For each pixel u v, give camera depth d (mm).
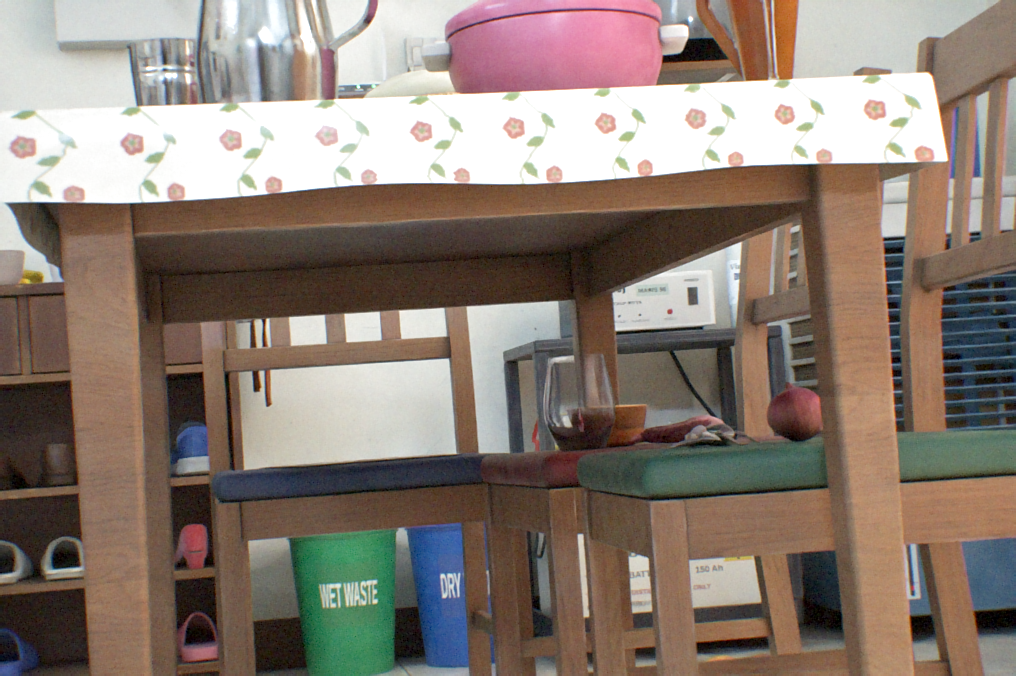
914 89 1597
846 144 1582
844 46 4394
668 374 4271
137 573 1509
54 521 4026
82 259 1517
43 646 4004
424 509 2652
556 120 1547
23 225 1678
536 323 4232
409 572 4146
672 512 1668
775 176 1629
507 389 4152
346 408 4152
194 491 4076
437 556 3909
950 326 4143
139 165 1491
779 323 4320
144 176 1491
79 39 4039
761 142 1572
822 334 1633
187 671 3739
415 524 2648
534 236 2428
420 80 1937
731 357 4236
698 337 3835
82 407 1510
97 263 1519
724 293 4306
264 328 3943
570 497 2186
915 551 3803
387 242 2374
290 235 2219
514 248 2569
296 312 2634
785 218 1779
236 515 2601
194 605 4058
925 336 2116
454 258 2653
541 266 2693
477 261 2680
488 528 2575
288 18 1568
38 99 4100
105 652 1501
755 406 2655
